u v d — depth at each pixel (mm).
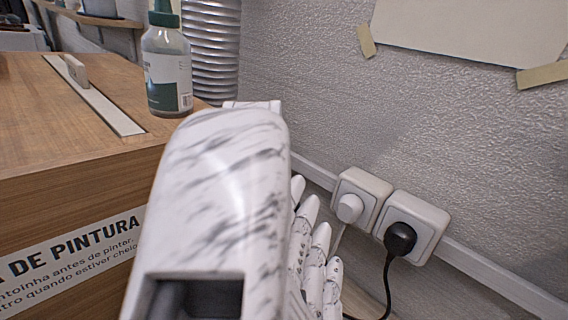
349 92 416
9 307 193
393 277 457
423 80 338
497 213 323
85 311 244
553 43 249
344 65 409
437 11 305
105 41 1188
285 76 500
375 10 351
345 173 417
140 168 223
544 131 273
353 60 396
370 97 394
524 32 260
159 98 263
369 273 492
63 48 1892
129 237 244
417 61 337
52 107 259
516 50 268
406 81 353
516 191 304
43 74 345
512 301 325
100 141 215
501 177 310
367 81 390
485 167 318
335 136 458
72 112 256
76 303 233
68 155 190
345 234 506
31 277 195
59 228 196
